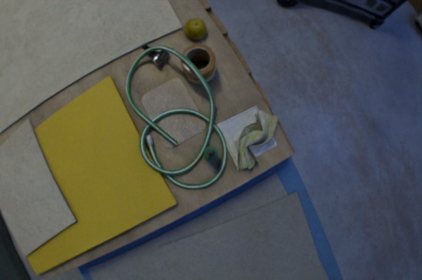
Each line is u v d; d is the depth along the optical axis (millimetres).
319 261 838
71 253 648
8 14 729
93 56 718
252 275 830
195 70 609
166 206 669
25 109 698
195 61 733
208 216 847
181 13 746
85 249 651
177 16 745
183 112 706
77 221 658
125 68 727
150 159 679
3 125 692
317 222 856
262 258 836
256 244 840
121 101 690
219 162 710
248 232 843
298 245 842
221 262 832
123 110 688
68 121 681
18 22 726
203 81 620
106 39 724
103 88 692
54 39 721
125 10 734
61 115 682
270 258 836
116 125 684
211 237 839
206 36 741
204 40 739
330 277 839
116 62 728
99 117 684
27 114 707
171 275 826
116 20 730
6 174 649
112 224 661
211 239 838
